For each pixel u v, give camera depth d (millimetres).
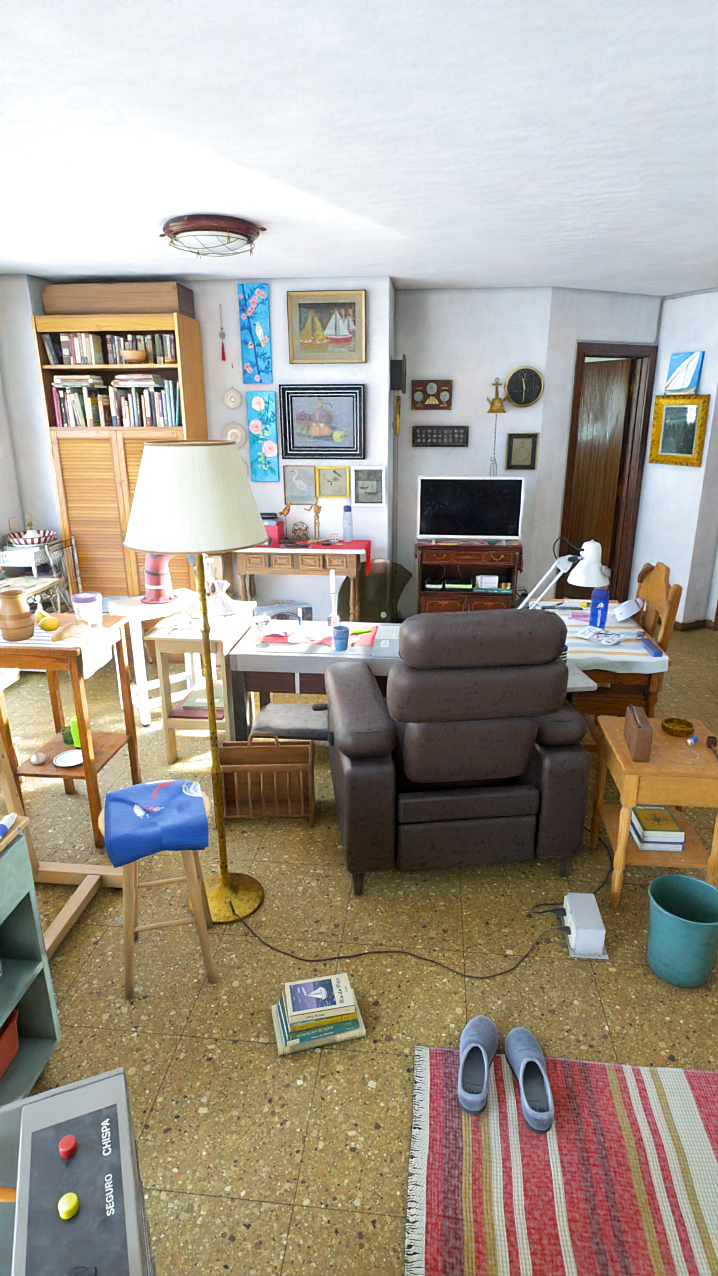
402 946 2279
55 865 2569
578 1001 2066
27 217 2975
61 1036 1850
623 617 3271
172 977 2159
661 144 2172
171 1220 1513
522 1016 2016
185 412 4308
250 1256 1448
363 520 4829
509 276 4360
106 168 2371
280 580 5028
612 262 3948
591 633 3073
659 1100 1764
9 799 2434
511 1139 1673
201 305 4497
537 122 2001
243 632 3544
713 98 1849
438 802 2401
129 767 3422
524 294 4766
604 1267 1423
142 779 3311
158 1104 1765
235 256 3756
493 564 4884
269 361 4543
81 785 3260
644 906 2458
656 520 5524
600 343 5029
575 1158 1629
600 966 2195
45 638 2630
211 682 2230
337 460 4718
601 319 4989
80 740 2644
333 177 2472
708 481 5127
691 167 2383
